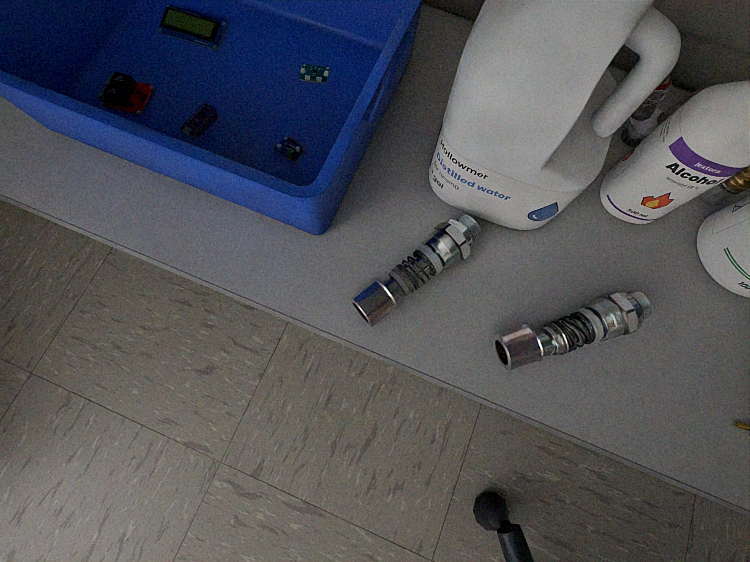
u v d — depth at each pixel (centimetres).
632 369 38.2
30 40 40.2
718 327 39.5
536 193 34.1
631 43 26.0
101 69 46.7
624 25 23.1
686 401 37.4
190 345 55.6
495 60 26.2
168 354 55.2
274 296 39.6
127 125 31.0
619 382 37.8
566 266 41.1
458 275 40.6
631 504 50.9
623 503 50.9
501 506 48.2
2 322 56.0
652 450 36.2
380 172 43.8
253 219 41.9
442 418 53.4
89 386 53.8
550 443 52.8
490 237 41.8
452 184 38.4
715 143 30.1
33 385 53.7
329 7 46.3
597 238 42.0
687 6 43.9
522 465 51.9
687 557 49.3
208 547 48.7
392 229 41.9
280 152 43.4
